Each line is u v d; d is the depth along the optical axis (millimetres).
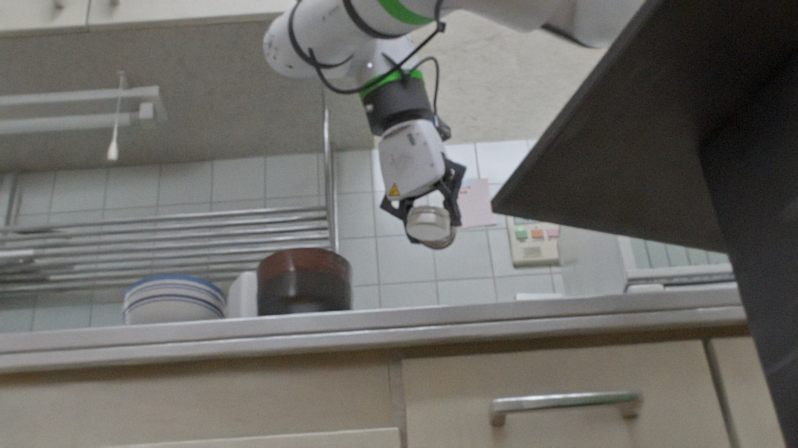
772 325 519
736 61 535
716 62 535
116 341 943
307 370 958
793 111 527
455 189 1395
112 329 951
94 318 1643
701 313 937
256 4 1531
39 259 1712
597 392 918
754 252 541
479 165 1790
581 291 1399
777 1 499
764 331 524
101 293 1669
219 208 1758
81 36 1540
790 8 503
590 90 549
